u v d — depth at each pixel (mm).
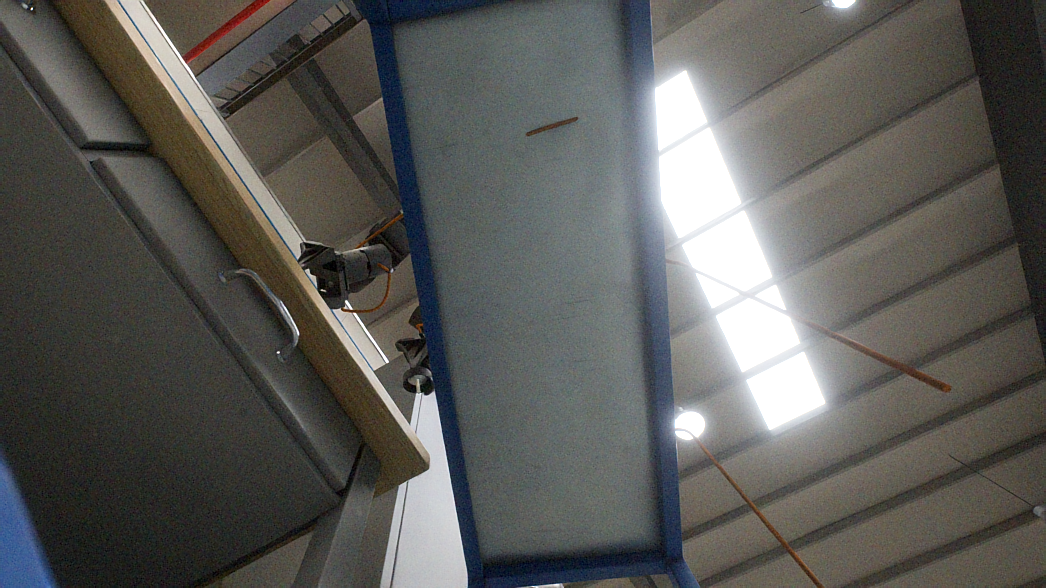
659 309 697
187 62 3012
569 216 700
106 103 607
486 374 763
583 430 777
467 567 816
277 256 687
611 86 657
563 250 712
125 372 589
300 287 696
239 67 3412
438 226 713
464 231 713
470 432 788
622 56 648
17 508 64
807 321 445
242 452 606
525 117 672
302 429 611
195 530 637
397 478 761
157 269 556
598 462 789
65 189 540
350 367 721
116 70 640
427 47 658
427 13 632
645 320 726
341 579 530
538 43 649
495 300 735
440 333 722
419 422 1259
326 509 619
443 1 619
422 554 910
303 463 606
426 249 694
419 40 656
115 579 662
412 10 623
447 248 720
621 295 723
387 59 638
